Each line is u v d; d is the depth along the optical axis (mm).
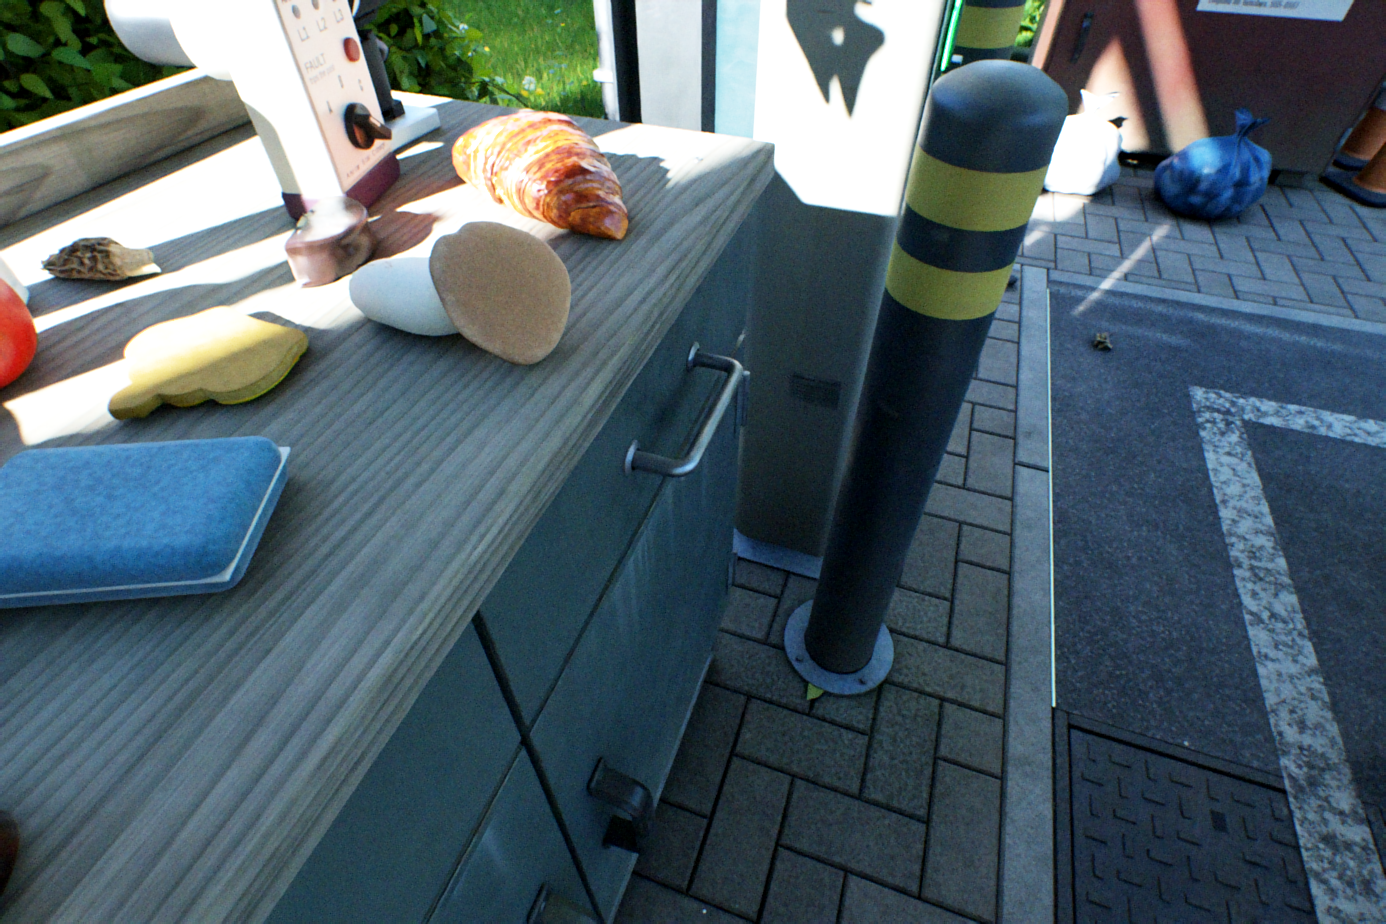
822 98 778
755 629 1215
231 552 249
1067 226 2324
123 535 243
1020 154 551
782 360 1040
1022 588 1279
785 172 848
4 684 230
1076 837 980
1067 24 2434
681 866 949
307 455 309
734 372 517
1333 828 985
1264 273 2108
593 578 447
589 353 365
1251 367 1765
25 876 190
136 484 260
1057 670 1160
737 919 907
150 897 187
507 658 354
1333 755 1059
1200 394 1684
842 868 952
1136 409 1645
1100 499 1438
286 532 277
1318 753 1061
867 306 933
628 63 1773
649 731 721
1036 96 535
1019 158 553
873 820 993
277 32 389
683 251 444
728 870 946
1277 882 941
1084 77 2519
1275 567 1313
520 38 3613
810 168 834
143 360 342
